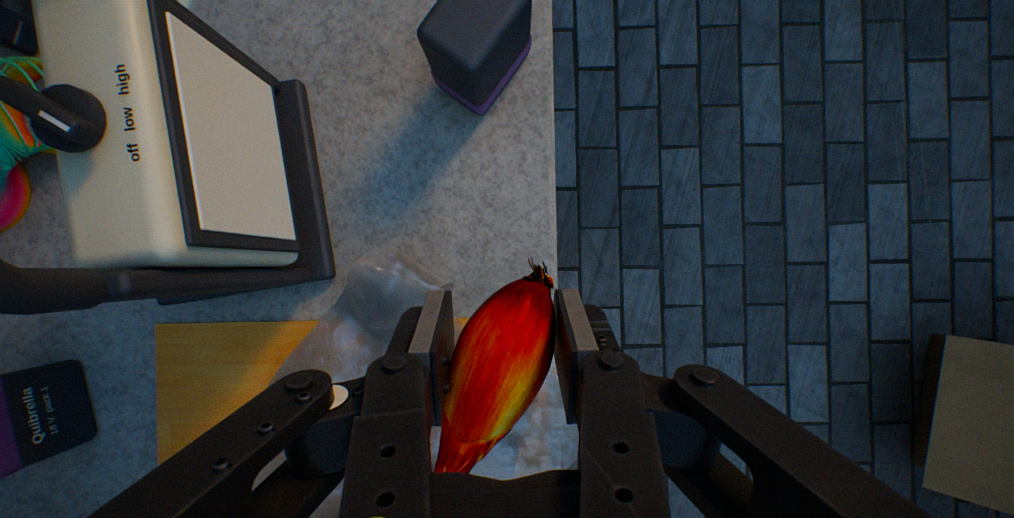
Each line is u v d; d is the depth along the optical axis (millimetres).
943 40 1182
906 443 1187
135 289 206
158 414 401
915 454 1174
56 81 217
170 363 401
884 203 1186
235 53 294
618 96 1196
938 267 1185
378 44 400
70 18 216
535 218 398
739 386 95
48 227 404
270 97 328
